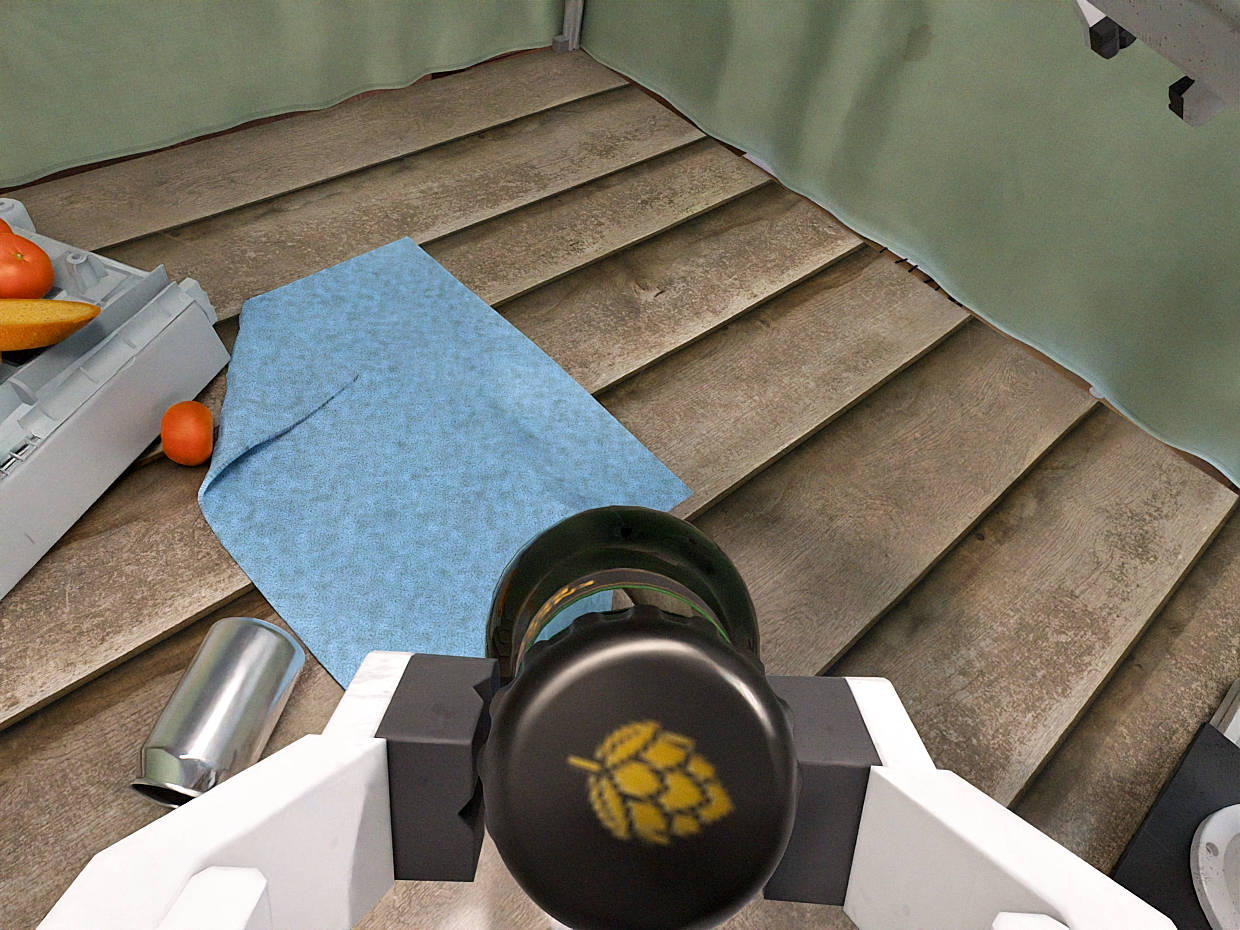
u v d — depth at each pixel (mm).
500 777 67
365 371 758
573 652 68
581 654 68
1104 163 781
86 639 571
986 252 908
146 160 915
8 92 803
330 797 72
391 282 839
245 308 774
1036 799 595
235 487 660
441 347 791
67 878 482
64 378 598
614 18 1150
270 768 71
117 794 513
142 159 915
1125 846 582
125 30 832
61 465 593
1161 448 850
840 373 854
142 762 476
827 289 941
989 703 638
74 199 858
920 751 78
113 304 634
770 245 979
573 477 711
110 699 549
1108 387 882
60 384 595
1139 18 320
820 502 741
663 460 746
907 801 72
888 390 848
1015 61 807
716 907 65
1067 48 763
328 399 726
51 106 838
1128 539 765
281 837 67
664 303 885
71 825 499
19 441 570
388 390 747
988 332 932
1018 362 906
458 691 84
